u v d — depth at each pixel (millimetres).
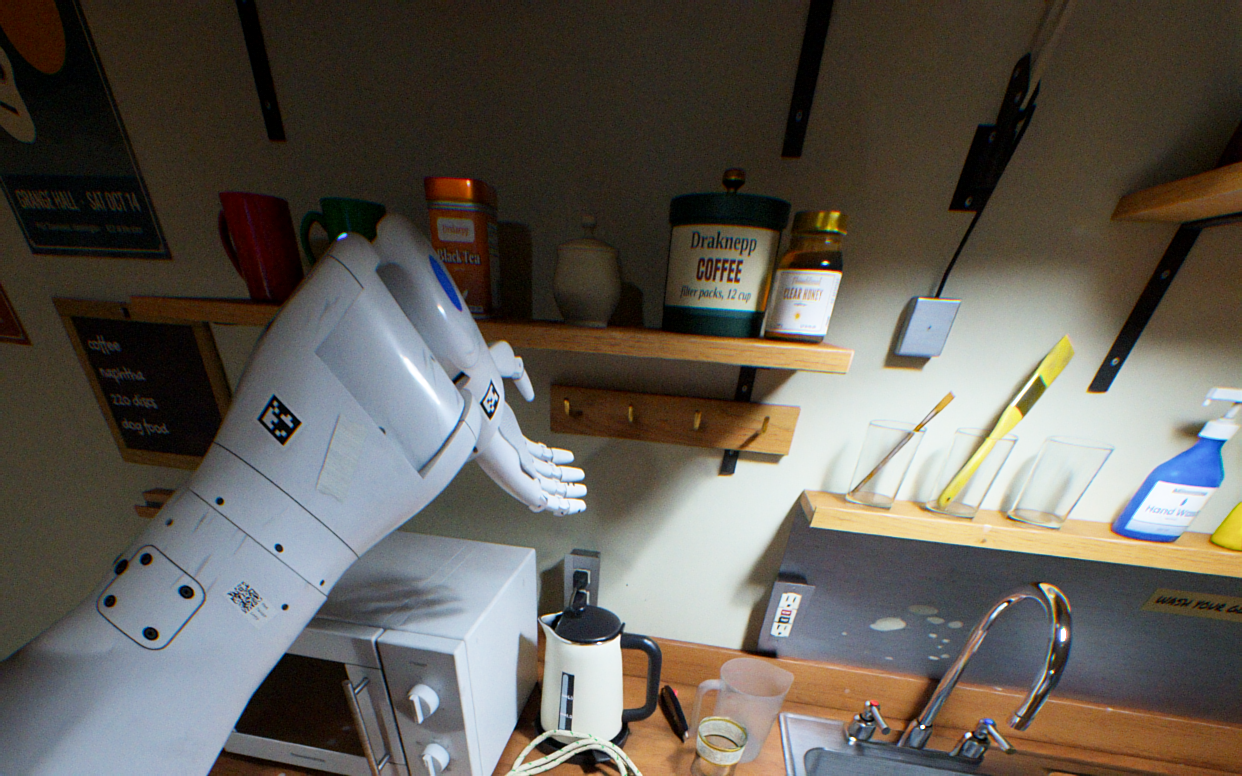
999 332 660
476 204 577
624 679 1075
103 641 228
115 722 230
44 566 1263
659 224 662
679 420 776
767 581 921
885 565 860
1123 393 672
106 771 233
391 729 713
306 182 708
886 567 861
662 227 663
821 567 883
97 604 231
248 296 809
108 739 230
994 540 695
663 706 1010
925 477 774
